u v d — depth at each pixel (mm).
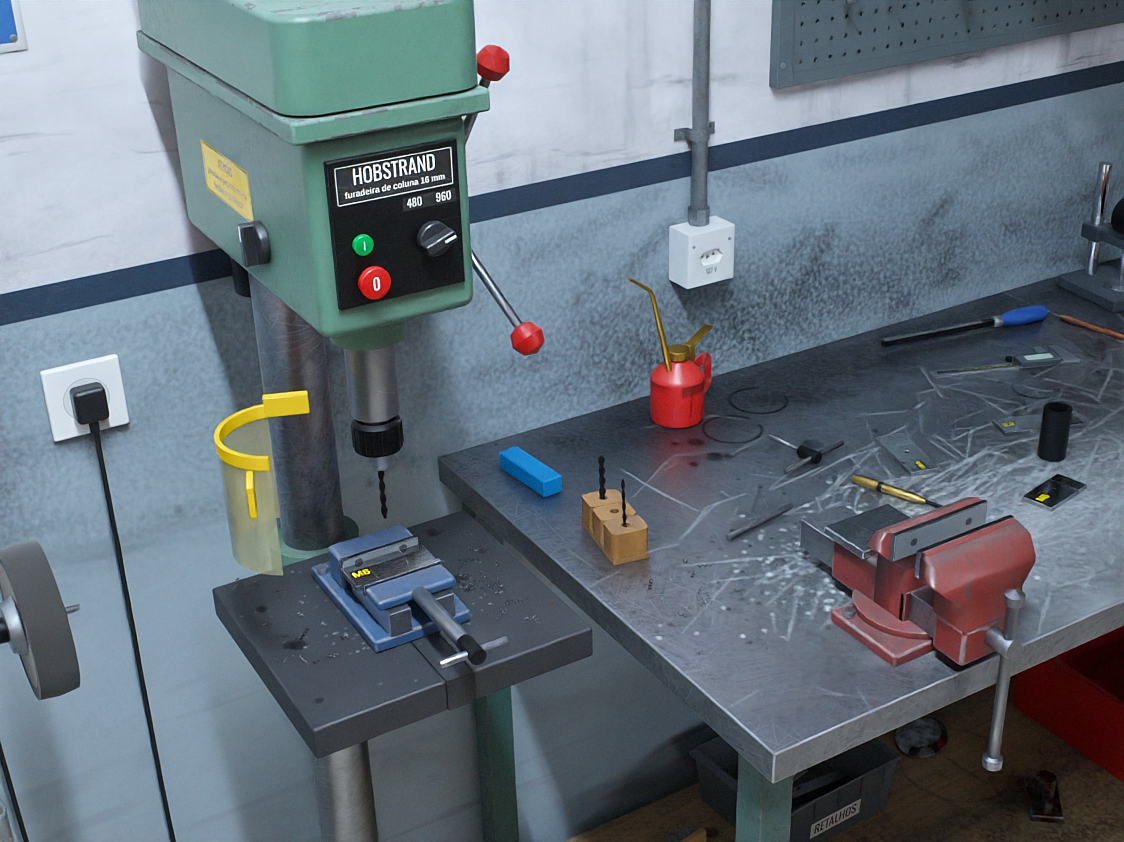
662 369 1961
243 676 1905
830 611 1590
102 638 1779
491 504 1812
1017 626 1557
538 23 1763
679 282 1993
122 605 1776
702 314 2068
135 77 1545
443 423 1914
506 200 1834
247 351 1732
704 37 1863
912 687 1470
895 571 1520
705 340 2089
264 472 1806
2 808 1287
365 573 1502
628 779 2364
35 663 1371
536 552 1732
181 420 1722
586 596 1647
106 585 1754
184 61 1378
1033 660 1549
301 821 2049
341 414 1830
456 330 1870
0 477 1636
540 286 1910
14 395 1609
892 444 1909
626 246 1956
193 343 1693
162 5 1391
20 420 1623
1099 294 2299
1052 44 2219
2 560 1394
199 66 1351
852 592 1621
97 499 1706
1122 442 1910
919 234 2228
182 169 1530
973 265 2317
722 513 1778
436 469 1937
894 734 2495
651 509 1790
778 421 1987
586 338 1981
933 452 1899
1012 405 2011
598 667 2232
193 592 1819
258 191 1333
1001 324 2231
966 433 1943
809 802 2347
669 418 1968
